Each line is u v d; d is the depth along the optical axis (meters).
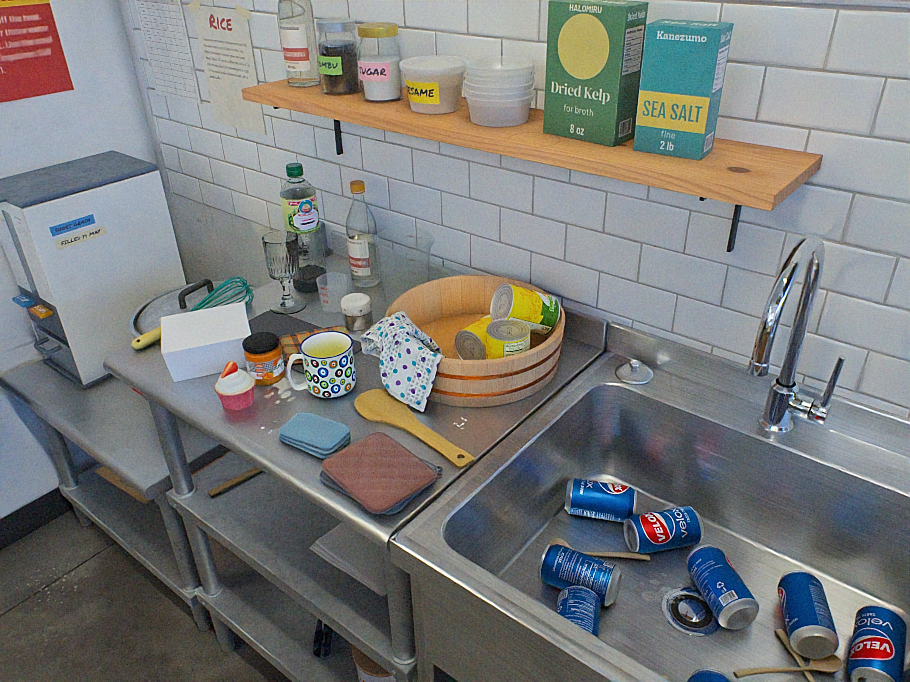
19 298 1.890
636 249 1.281
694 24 0.965
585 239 1.339
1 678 1.837
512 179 1.387
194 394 1.307
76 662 1.870
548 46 1.088
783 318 1.164
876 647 0.999
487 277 1.469
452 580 0.940
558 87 1.103
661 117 1.020
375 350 1.312
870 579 1.138
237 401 1.252
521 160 1.355
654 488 1.339
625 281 1.322
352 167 1.660
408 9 1.375
